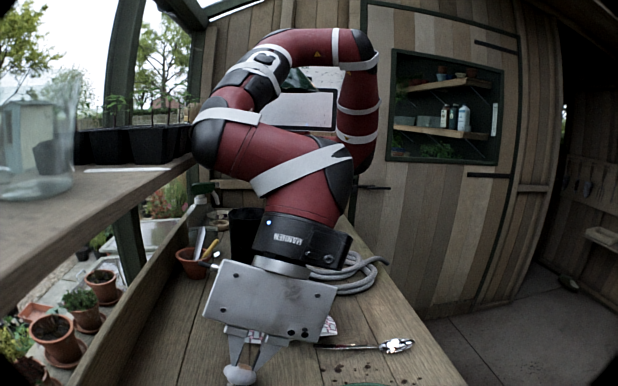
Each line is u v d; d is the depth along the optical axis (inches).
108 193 8.07
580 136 78.06
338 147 14.87
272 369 17.30
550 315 62.03
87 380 10.24
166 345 18.38
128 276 25.40
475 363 49.52
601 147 69.05
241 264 12.93
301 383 16.05
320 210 13.66
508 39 50.20
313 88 30.63
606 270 63.40
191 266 27.78
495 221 61.55
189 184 52.21
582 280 72.88
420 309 66.09
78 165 12.87
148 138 12.84
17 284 3.30
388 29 47.97
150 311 22.03
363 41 22.94
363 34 23.00
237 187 53.28
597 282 65.99
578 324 54.66
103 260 67.16
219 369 16.74
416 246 60.59
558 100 55.49
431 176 56.62
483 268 65.03
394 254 60.48
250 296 12.56
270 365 17.71
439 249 61.56
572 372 38.02
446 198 58.32
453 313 68.23
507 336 57.02
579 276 74.20
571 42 61.87
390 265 61.15
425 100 128.93
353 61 23.86
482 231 61.80
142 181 9.85
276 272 12.82
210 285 28.00
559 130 57.45
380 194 56.44
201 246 30.27
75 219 5.72
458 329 62.86
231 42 47.15
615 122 60.97
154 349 17.66
